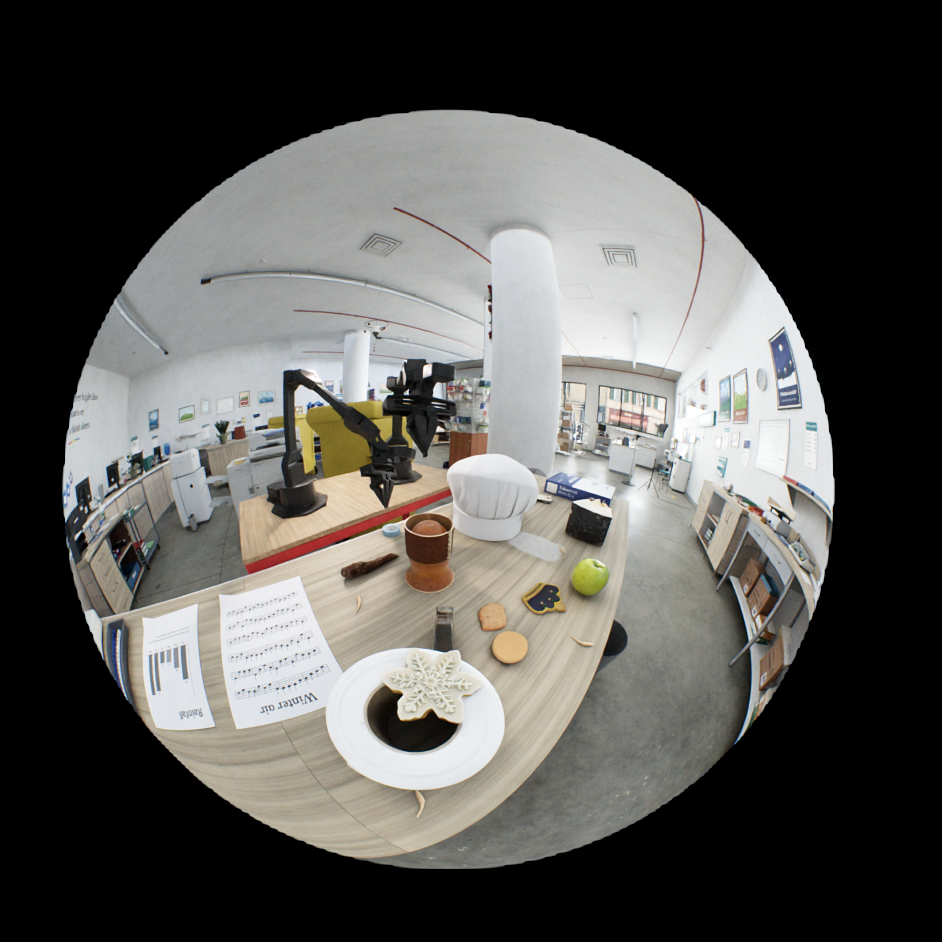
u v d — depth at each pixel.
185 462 1.486
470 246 1.966
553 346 1.983
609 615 0.305
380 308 4.342
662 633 0.833
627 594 1.304
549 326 1.877
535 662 0.245
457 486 0.564
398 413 0.416
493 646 0.269
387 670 0.157
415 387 0.420
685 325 1.791
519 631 0.307
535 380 2.105
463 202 0.956
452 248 2.045
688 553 1.601
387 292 3.293
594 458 7.513
